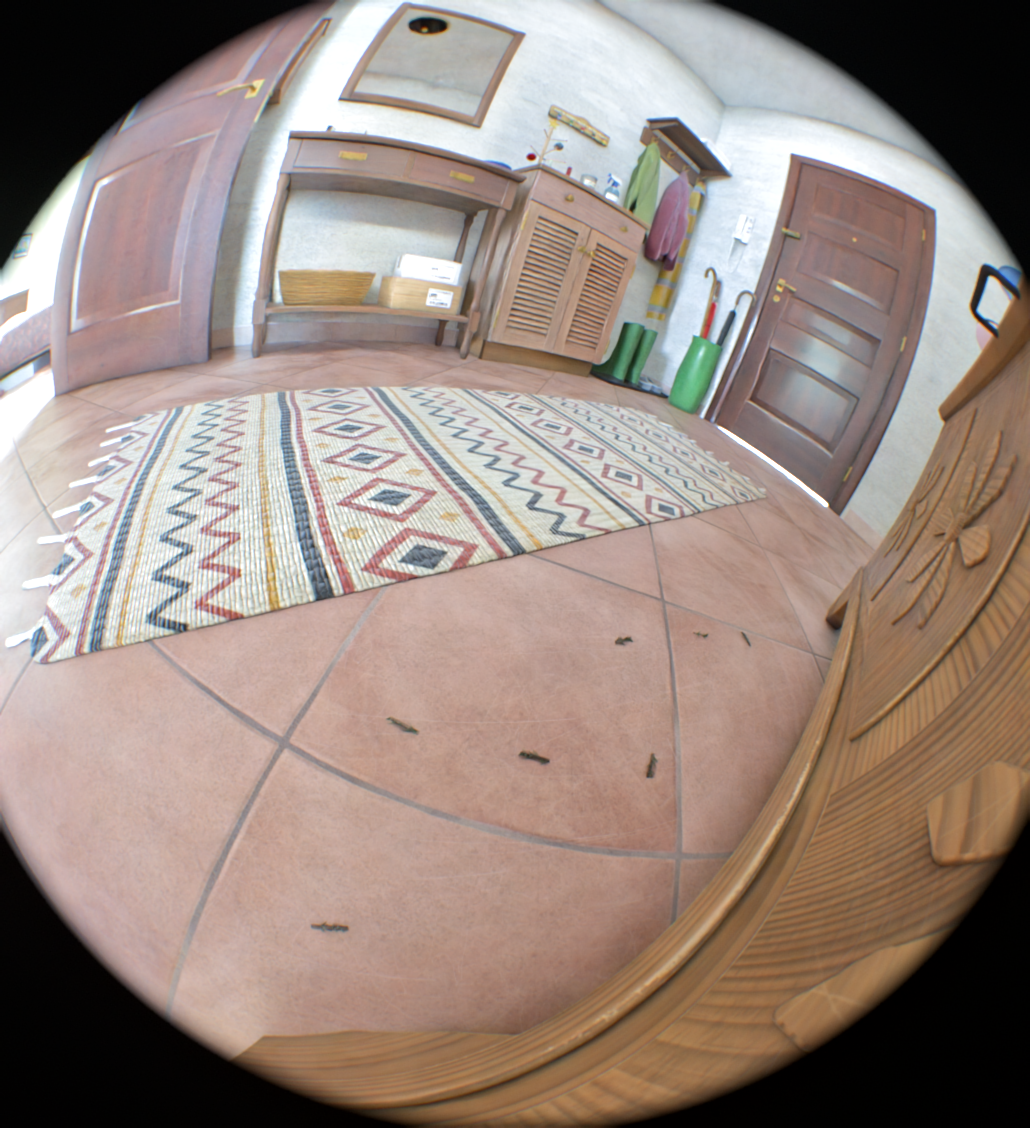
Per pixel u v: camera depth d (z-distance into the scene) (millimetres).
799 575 639
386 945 114
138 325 552
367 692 254
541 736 264
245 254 786
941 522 158
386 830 178
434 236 1144
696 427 1608
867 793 73
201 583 264
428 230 1112
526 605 374
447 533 424
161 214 343
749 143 891
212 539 308
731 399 1823
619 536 534
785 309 1361
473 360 1348
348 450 521
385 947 113
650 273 1770
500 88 637
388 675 271
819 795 114
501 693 287
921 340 722
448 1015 79
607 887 172
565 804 222
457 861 174
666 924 146
